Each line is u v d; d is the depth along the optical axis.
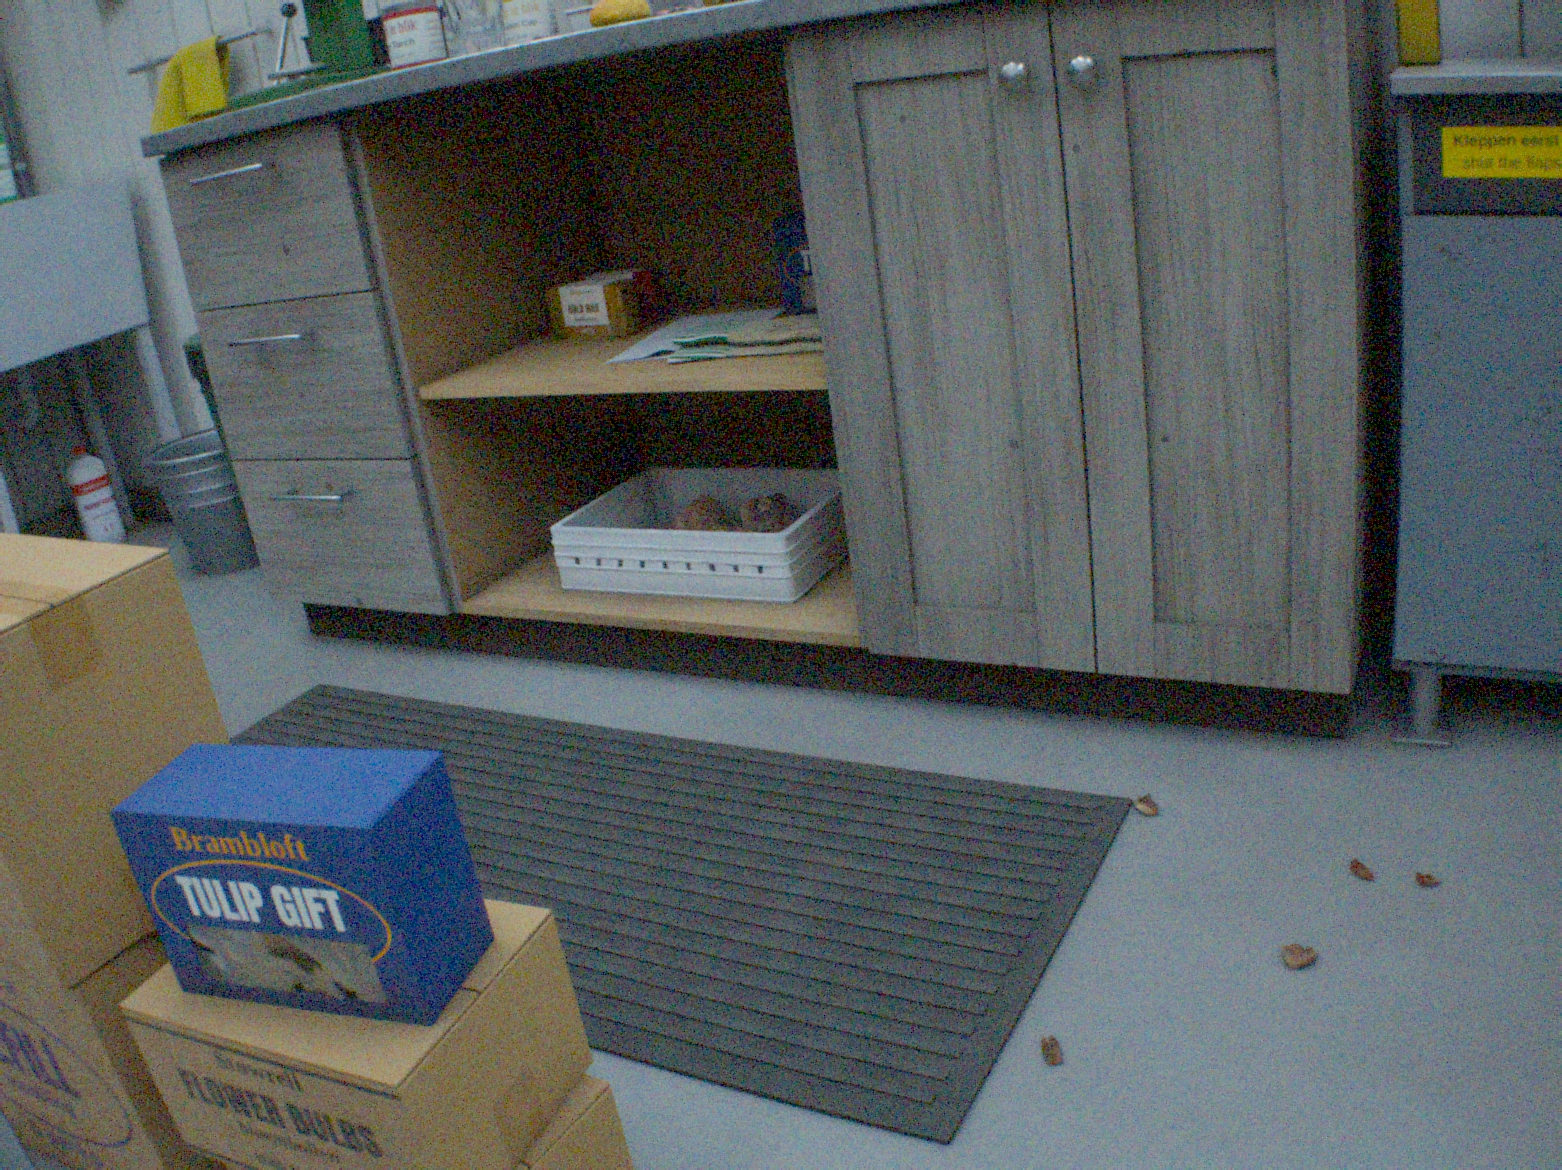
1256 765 1.503
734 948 1.320
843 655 1.808
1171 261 1.342
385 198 1.830
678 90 2.108
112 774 0.948
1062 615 1.565
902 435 1.573
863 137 1.439
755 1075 1.144
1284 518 1.399
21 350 2.573
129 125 2.752
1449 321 1.265
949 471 1.565
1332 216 1.239
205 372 2.460
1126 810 1.450
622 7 1.496
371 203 1.810
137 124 2.739
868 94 1.415
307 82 1.855
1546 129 1.152
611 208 2.260
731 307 2.166
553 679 2.003
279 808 0.800
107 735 0.942
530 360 1.987
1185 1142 1.002
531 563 2.175
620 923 1.386
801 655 1.841
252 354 2.019
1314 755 1.502
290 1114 0.840
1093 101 1.301
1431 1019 1.073
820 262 1.519
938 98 1.382
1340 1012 1.105
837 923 1.336
